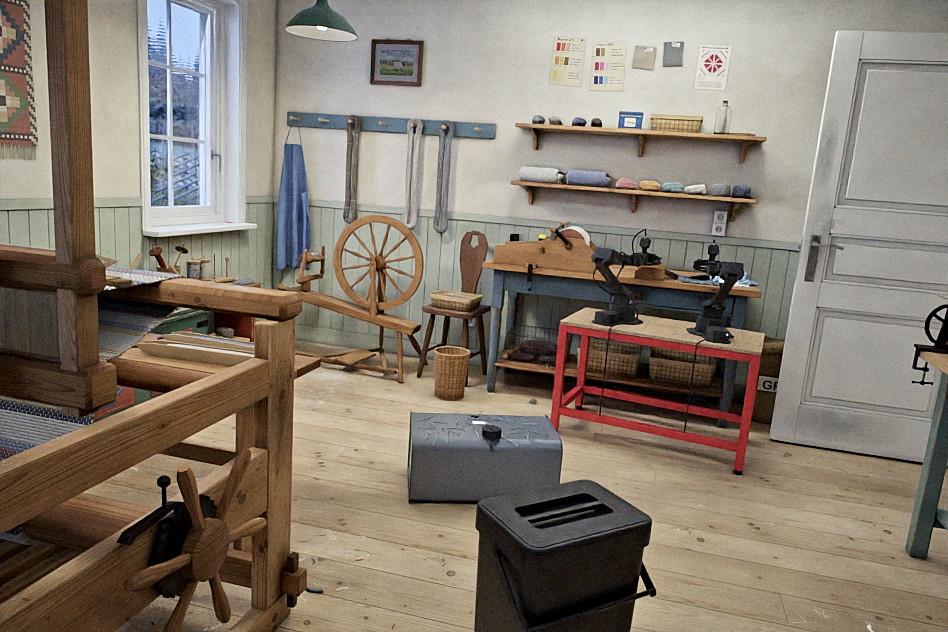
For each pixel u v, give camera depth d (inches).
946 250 126.21
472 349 178.05
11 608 40.65
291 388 68.83
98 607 46.55
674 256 161.91
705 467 123.58
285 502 70.49
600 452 126.80
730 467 124.46
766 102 151.54
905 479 125.13
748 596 84.57
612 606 62.34
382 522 95.58
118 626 48.68
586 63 159.56
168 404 51.05
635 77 157.42
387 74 171.43
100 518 54.28
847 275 130.96
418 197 175.14
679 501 109.16
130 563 49.10
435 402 147.52
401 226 161.53
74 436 43.92
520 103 164.84
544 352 155.29
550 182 158.35
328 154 179.27
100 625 46.94
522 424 109.26
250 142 172.02
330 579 81.47
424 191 174.48
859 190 127.83
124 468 47.36
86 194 45.59
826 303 132.34
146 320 68.59
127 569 48.87
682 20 152.98
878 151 125.98
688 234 159.96
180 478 49.77
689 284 139.07
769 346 146.26
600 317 129.46
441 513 99.40
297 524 93.32
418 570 84.71
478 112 167.70
